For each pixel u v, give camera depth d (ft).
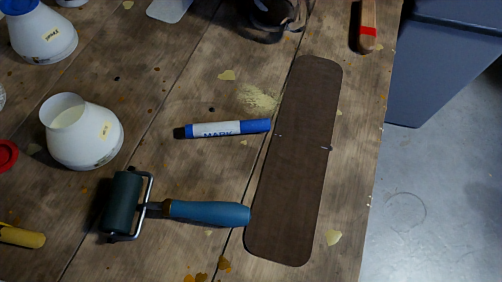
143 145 1.514
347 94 1.728
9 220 1.316
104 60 1.748
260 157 1.518
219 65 1.776
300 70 1.783
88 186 1.404
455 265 4.026
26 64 1.705
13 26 1.550
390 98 4.454
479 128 5.056
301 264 1.289
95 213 1.349
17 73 1.673
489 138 4.976
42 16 1.575
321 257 1.314
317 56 1.841
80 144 1.312
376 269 3.951
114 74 1.706
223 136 1.561
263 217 1.374
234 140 1.554
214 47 1.838
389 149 4.783
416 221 4.272
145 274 1.247
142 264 1.264
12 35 1.592
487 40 3.313
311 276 1.277
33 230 1.302
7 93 1.611
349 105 1.693
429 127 5.013
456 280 3.940
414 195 4.450
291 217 1.381
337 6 2.068
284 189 1.441
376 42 1.930
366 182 1.486
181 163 1.481
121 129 1.495
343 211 1.413
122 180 1.298
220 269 1.270
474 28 3.203
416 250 4.089
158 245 1.301
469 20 3.162
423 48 3.583
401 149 4.794
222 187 1.436
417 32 3.417
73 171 1.433
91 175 1.429
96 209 1.357
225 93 1.686
